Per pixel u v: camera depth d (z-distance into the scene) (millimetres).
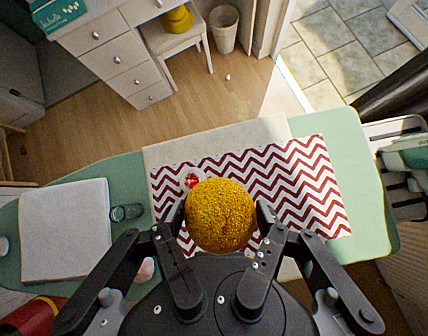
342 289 72
